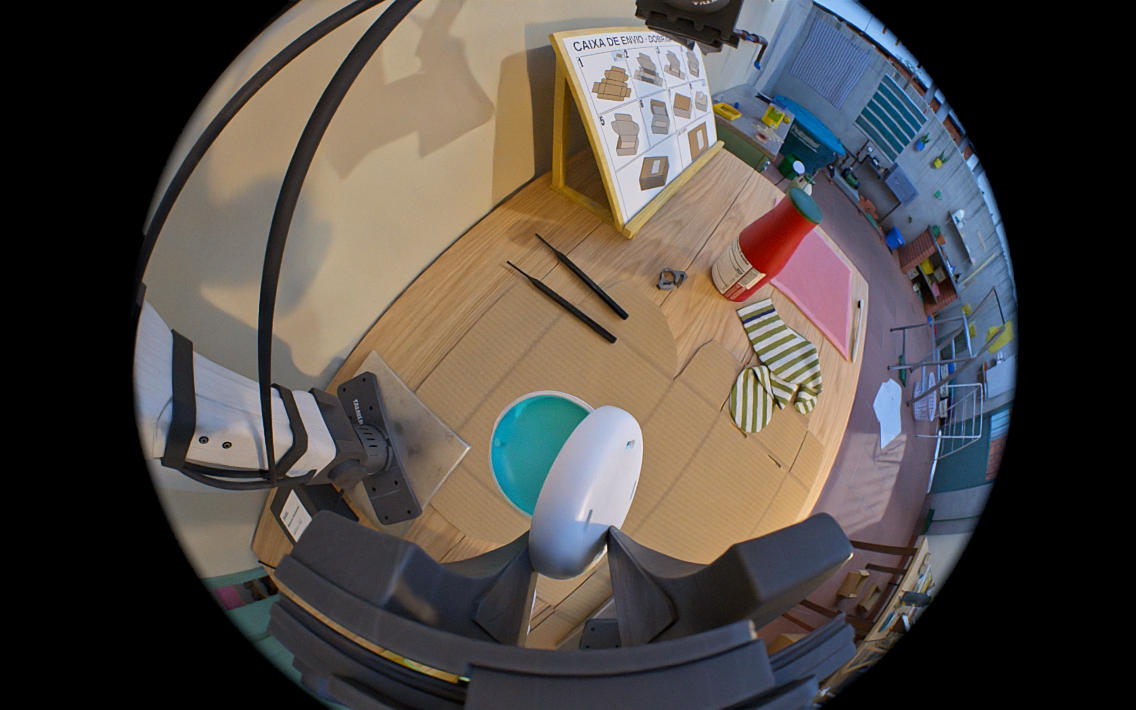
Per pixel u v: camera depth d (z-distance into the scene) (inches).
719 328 15.87
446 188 13.12
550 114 14.53
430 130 9.46
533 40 8.56
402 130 8.30
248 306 6.23
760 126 29.48
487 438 13.21
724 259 15.02
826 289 17.63
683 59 12.81
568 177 18.64
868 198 76.44
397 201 11.01
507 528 11.91
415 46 5.24
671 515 12.51
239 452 2.94
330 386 13.22
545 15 7.30
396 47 4.70
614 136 12.62
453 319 14.99
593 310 15.51
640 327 15.40
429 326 14.78
